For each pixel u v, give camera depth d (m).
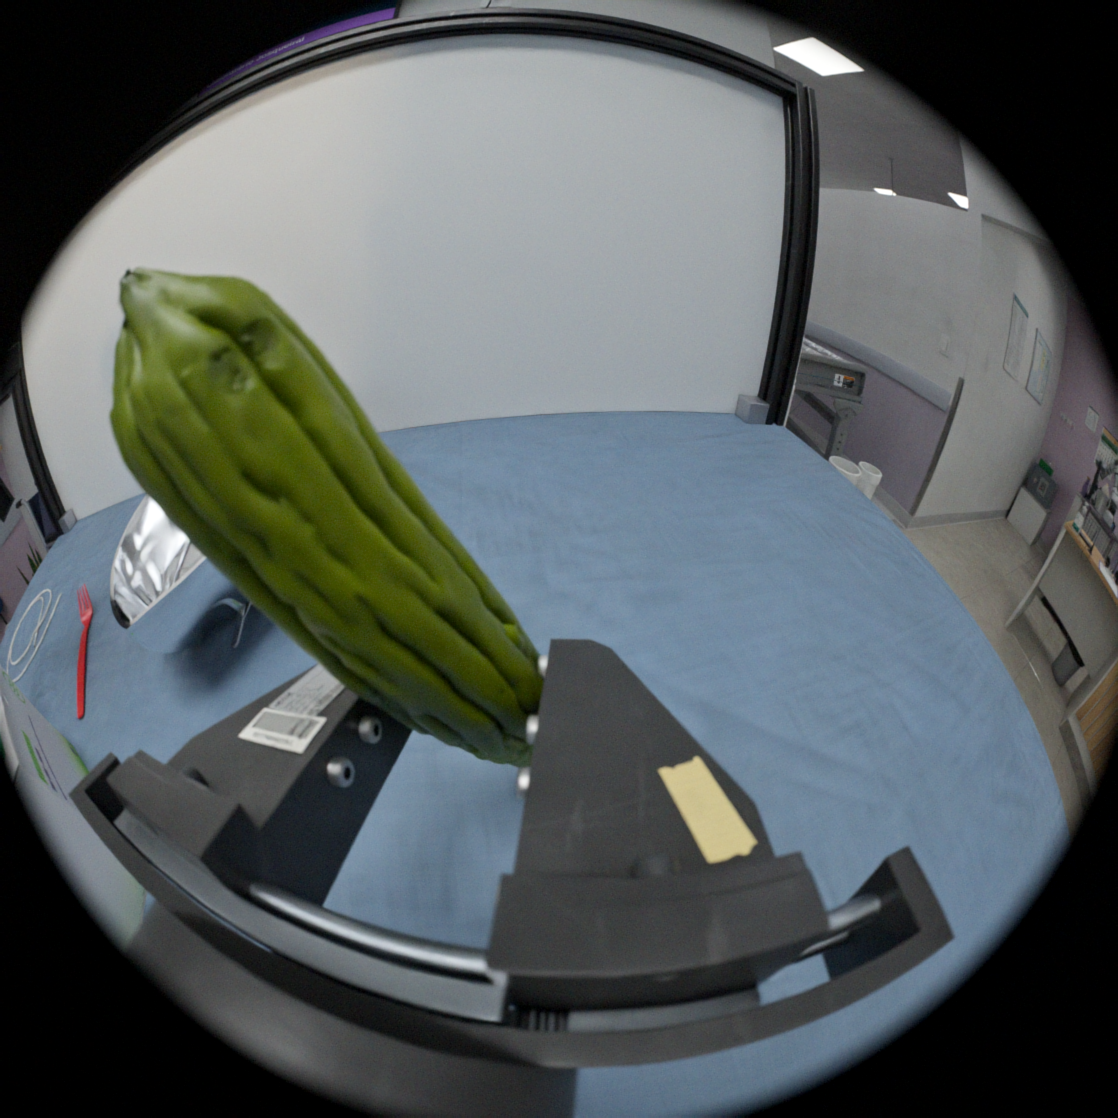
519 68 0.203
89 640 0.213
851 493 0.438
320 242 0.325
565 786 0.056
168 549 0.274
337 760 0.064
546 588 0.306
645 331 0.496
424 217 0.343
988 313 0.886
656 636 0.273
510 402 0.535
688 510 0.387
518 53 0.181
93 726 0.150
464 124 0.260
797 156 0.278
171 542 0.281
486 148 0.292
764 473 0.455
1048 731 0.666
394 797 0.184
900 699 0.218
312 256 0.334
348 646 0.054
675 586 0.309
